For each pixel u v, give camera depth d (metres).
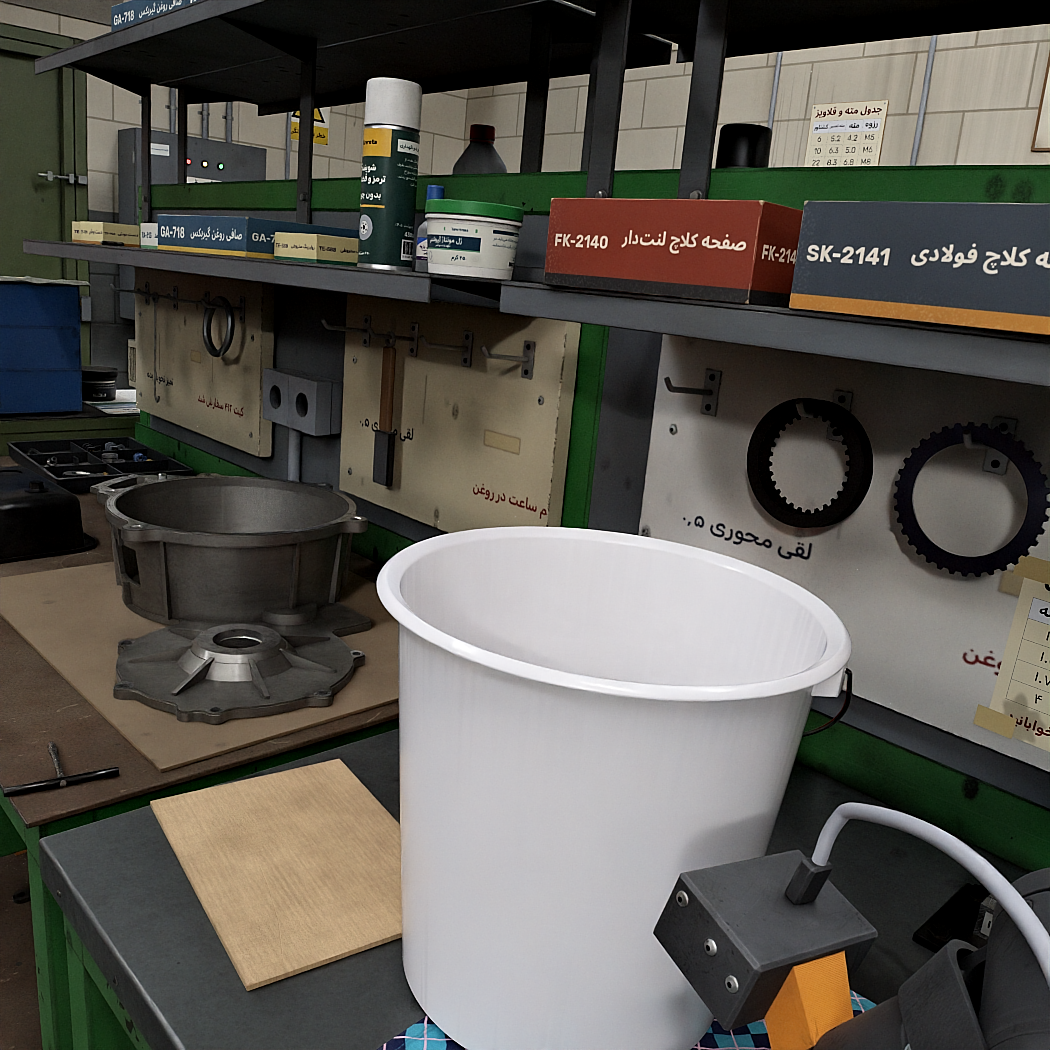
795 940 0.329
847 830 0.824
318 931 0.632
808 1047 0.318
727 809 0.483
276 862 0.701
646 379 1.045
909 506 0.761
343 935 0.631
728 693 0.439
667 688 0.433
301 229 1.242
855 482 0.784
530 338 1.121
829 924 0.342
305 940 0.622
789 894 0.348
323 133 4.304
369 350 1.366
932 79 3.114
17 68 3.445
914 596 0.811
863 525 0.839
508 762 0.471
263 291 1.577
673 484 0.990
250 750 0.867
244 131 4.054
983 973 0.290
